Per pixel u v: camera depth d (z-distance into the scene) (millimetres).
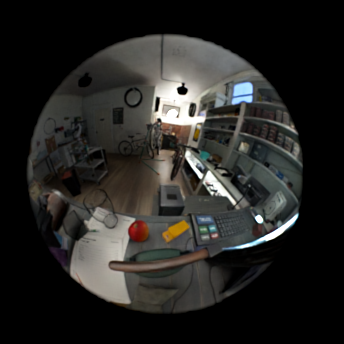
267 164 494
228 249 113
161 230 275
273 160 422
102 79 982
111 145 2977
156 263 102
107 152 3136
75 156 2039
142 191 1573
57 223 116
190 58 517
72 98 953
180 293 75
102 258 133
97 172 1613
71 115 1364
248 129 617
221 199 622
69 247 90
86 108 1823
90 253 127
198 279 116
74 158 1920
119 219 279
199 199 601
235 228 259
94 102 1790
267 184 507
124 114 2345
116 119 2398
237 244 204
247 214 346
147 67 932
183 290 85
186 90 1661
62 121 1054
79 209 247
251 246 60
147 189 1645
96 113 2098
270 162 469
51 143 867
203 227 271
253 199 468
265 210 377
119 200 1283
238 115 735
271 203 329
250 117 525
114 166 2237
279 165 336
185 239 251
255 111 432
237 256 74
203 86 1496
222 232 255
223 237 235
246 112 604
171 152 4301
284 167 261
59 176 1261
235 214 328
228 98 969
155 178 2024
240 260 61
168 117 4133
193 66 755
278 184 344
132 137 2887
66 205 224
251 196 514
